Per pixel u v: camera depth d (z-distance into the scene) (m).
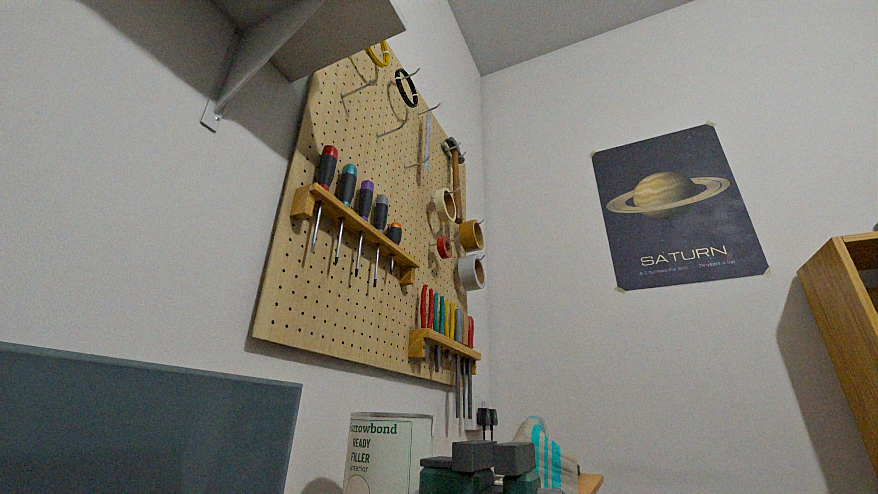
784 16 1.403
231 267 0.488
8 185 0.312
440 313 0.950
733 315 1.116
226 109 0.519
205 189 0.472
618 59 1.654
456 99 1.519
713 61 1.457
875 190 1.084
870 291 0.981
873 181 1.094
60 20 0.362
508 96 1.851
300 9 0.501
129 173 0.396
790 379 1.006
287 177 0.603
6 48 0.323
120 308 0.370
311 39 0.570
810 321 1.035
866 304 0.811
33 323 0.312
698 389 1.084
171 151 0.441
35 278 0.318
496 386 1.334
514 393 1.299
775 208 1.176
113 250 0.372
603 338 1.245
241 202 0.517
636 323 1.220
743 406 1.027
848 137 1.164
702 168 1.317
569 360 1.264
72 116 0.359
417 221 0.966
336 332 0.621
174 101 0.453
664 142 1.415
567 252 1.413
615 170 1.456
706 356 1.106
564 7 1.645
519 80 1.861
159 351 0.395
